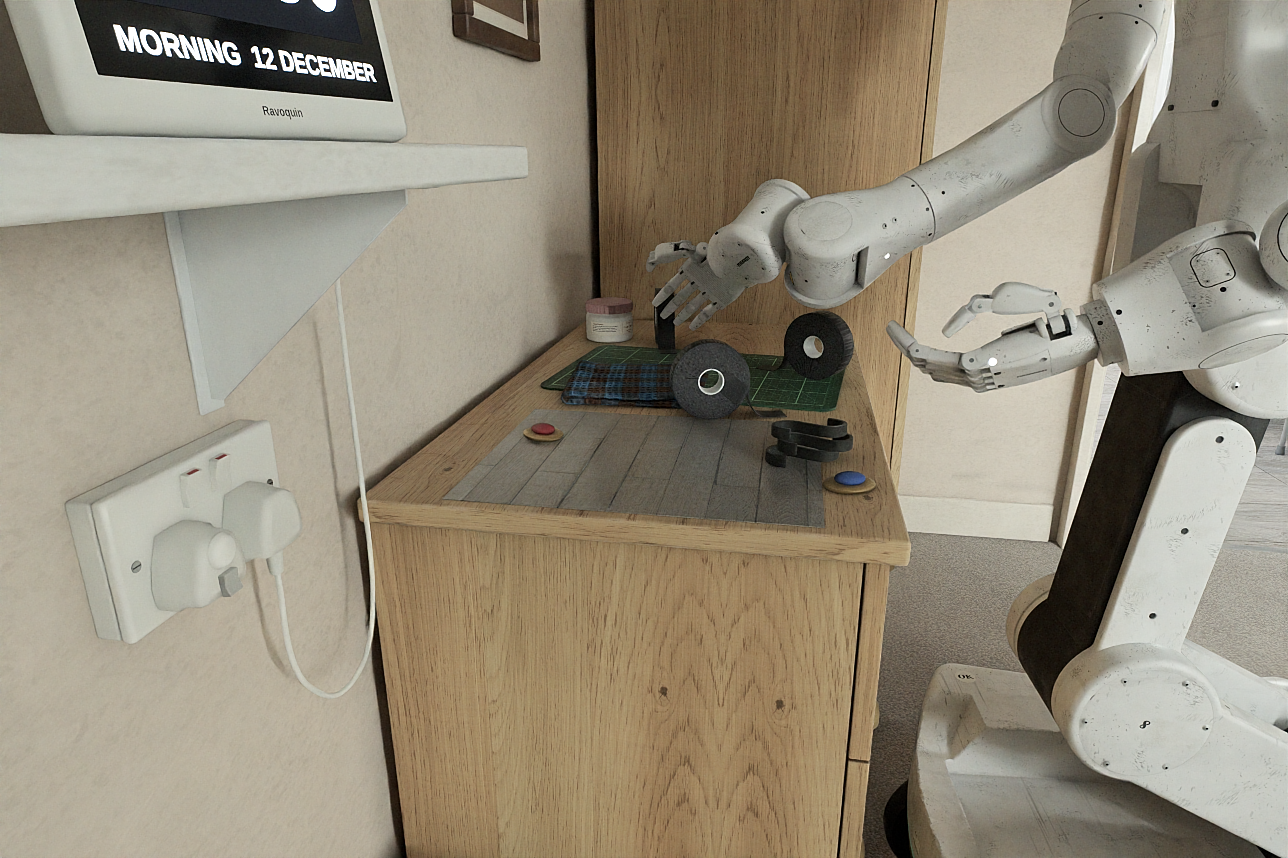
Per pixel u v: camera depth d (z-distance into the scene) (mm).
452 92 876
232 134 361
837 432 750
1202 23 735
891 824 1303
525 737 741
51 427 419
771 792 709
